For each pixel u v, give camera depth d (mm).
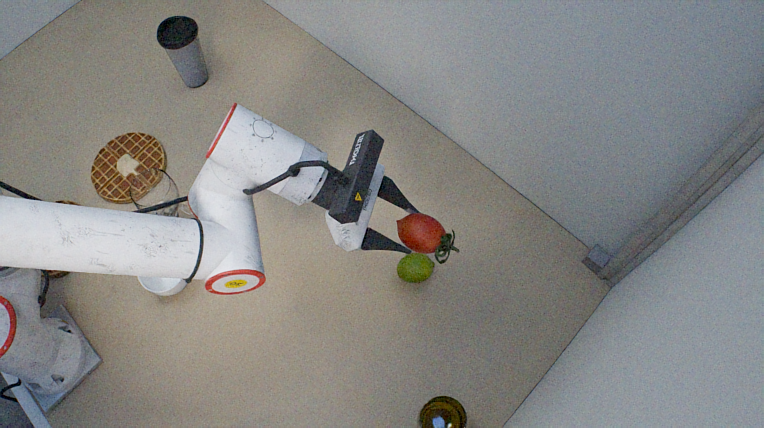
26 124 1187
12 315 751
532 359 964
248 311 997
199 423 902
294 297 1011
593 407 486
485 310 1005
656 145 753
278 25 1324
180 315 990
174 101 1215
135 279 1020
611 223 957
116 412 903
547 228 1083
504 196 1114
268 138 653
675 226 776
